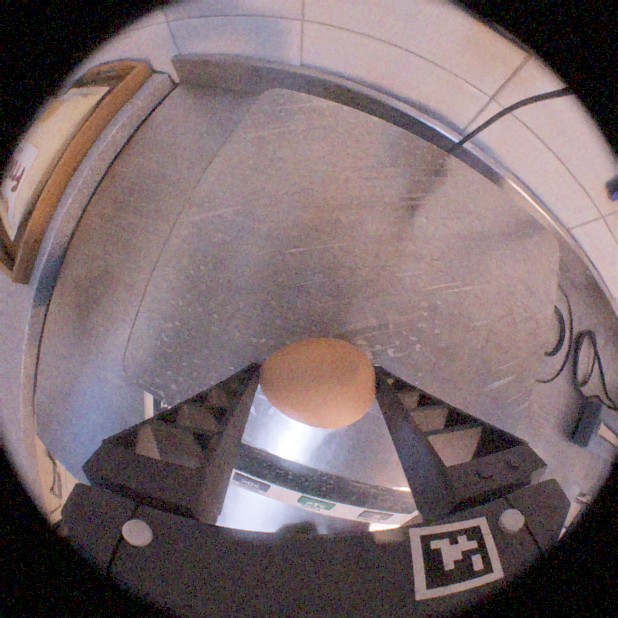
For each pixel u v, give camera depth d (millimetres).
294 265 146
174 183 249
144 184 247
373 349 146
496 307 151
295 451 141
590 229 185
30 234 187
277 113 150
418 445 66
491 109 160
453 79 153
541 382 258
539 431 259
